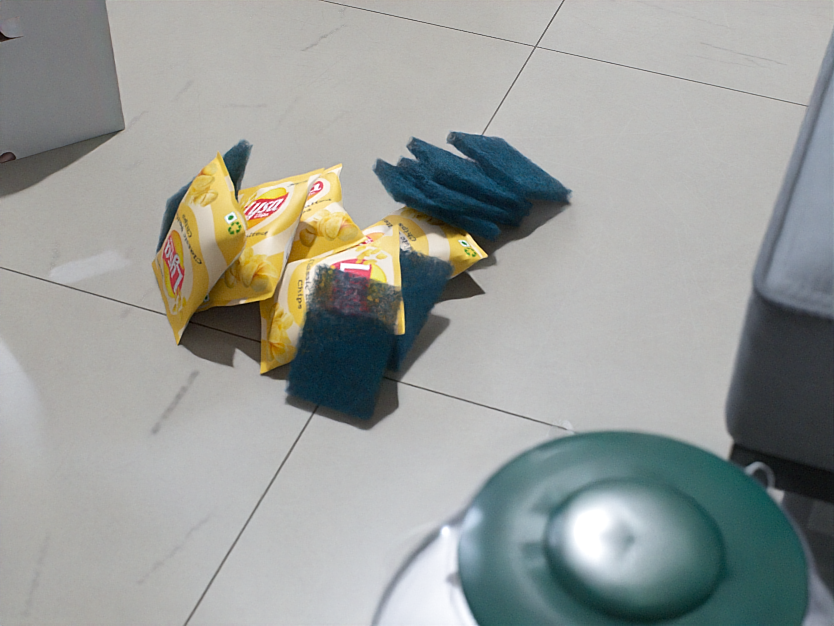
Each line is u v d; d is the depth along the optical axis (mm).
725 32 1843
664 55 1802
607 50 1809
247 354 1413
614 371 1401
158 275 1488
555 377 1394
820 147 942
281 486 1292
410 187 1478
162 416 1352
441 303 1469
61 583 1213
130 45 1807
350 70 1771
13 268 1501
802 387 865
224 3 1881
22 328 1436
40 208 1573
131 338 1427
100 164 1630
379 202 1585
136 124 1686
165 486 1291
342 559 1235
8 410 1356
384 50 1804
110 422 1346
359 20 1854
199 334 1432
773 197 1599
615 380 1392
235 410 1359
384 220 1499
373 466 1311
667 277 1501
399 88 1744
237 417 1352
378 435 1338
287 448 1325
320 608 1198
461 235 1486
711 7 1886
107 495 1283
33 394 1371
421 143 1536
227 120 1693
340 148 1656
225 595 1206
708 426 1350
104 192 1594
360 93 1736
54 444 1326
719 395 1379
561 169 1632
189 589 1210
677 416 1359
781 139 1678
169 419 1350
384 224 1494
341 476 1302
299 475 1302
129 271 1499
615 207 1583
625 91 1744
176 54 1793
